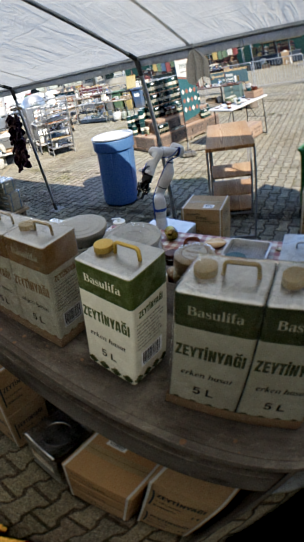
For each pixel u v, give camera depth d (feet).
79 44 9.178
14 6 7.530
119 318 1.662
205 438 0.942
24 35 8.870
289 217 7.913
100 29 8.185
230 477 0.638
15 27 8.468
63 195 17.618
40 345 2.328
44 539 1.592
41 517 2.103
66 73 12.039
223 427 0.953
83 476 2.165
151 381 1.593
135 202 13.979
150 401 1.421
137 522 1.513
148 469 1.962
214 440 0.893
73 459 2.493
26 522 2.030
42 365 2.078
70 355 2.119
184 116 18.581
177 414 1.224
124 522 1.601
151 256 1.706
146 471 1.941
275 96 26.099
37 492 2.679
